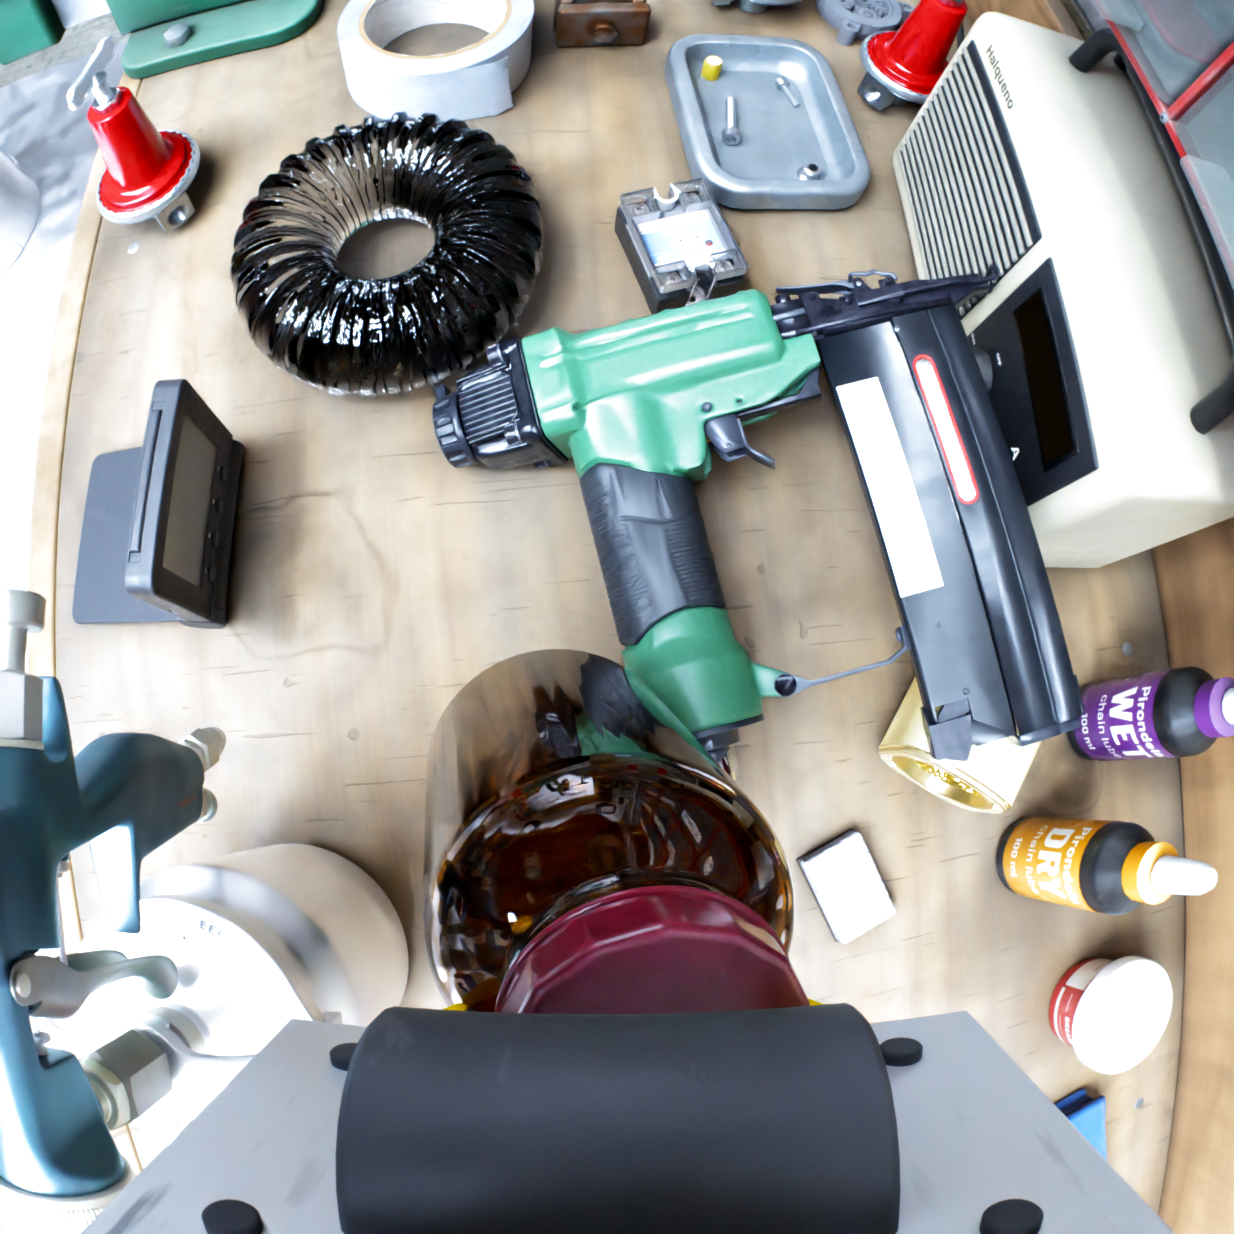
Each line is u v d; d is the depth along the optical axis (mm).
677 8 451
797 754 390
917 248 419
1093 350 282
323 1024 112
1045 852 350
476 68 376
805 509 407
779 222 431
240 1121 80
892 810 392
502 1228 62
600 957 134
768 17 459
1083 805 405
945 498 333
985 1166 71
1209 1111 352
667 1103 70
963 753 323
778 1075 72
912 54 405
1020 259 322
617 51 439
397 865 360
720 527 401
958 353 331
